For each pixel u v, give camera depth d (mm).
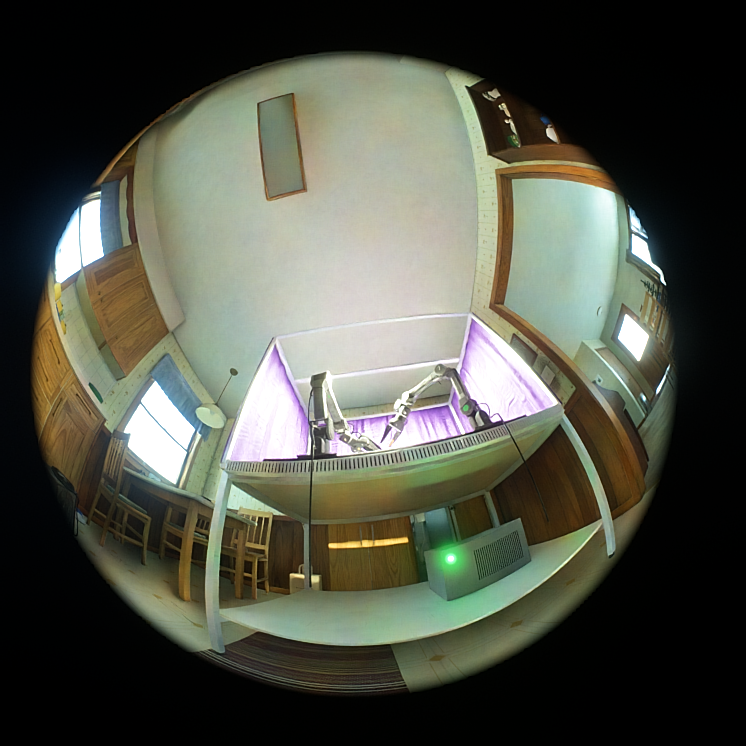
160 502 1108
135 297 961
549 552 283
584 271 1358
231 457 705
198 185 842
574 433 447
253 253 1456
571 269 1416
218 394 2538
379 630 223
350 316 1971
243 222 1244
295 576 1046
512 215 926
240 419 771
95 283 424
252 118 462
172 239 1124
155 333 1295
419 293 1840
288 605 422
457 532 2788
